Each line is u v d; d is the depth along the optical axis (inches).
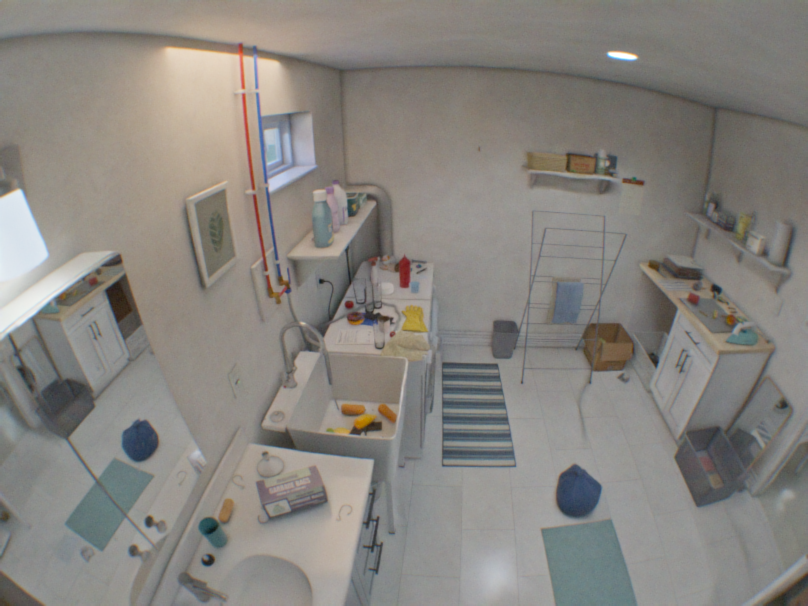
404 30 47.92
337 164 104.54
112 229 29.29
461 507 79.96
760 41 18.28
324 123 90.20
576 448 92.32
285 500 43.77
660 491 75.02
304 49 58.34
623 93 90.68
